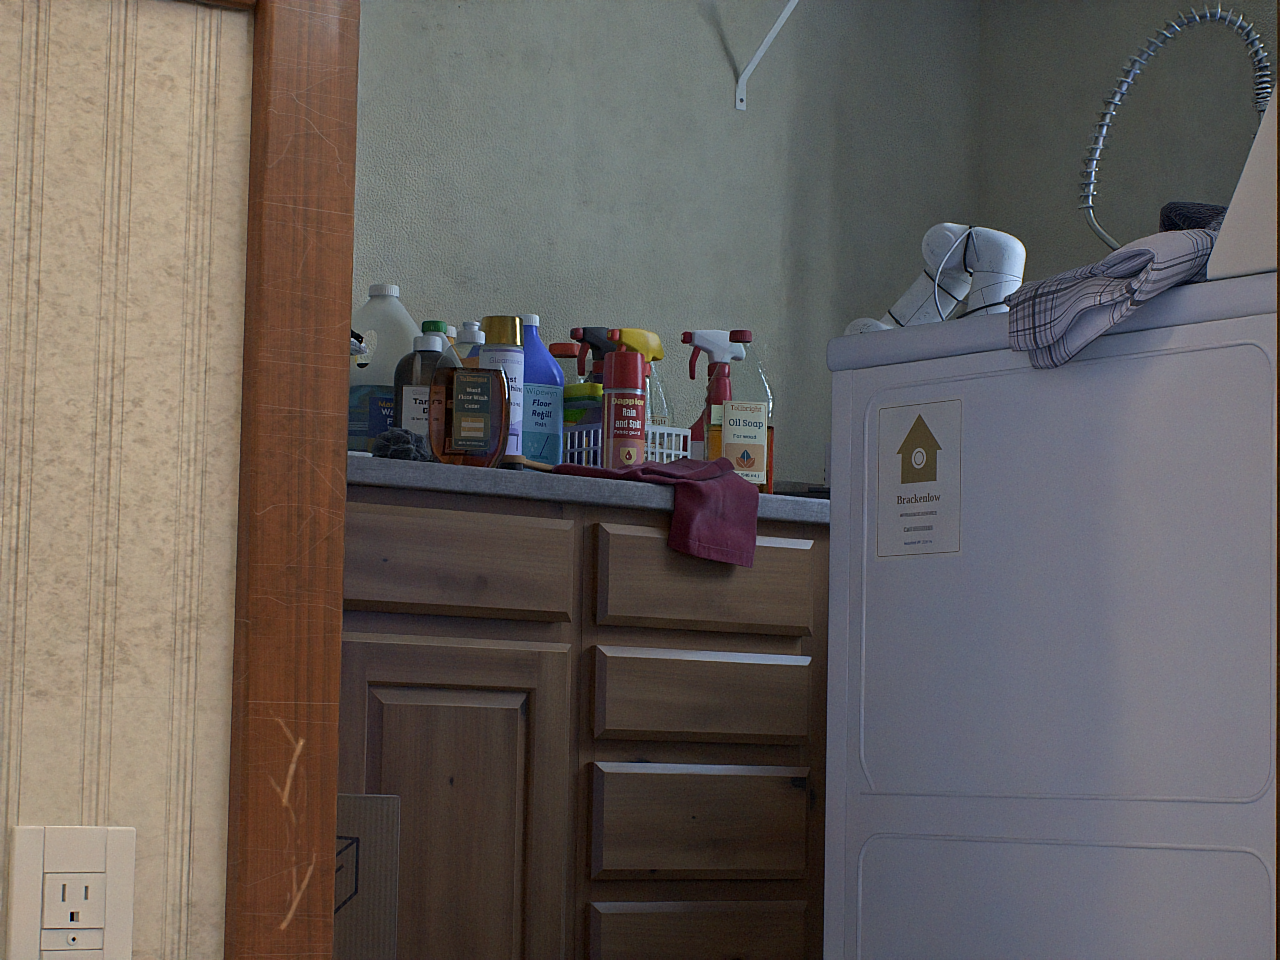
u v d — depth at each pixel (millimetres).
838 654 3011
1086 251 5638
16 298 1608
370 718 4240
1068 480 2785
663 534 4562
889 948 2924
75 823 1610
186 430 1664
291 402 1684
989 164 5854
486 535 4367
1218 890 2612
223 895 1661
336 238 1708
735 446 4784
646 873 4505
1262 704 2590
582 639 4483
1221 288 2658
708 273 5459
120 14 1656
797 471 5555
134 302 1650
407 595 4281
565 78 5294
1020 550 2826
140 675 1639
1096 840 2726
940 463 2917
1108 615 2735
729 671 4619
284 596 1674
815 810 4730
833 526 3030
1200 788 2636
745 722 4631
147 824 1636
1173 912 2650
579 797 4462
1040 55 5768
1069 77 5704
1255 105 5219
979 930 2832
